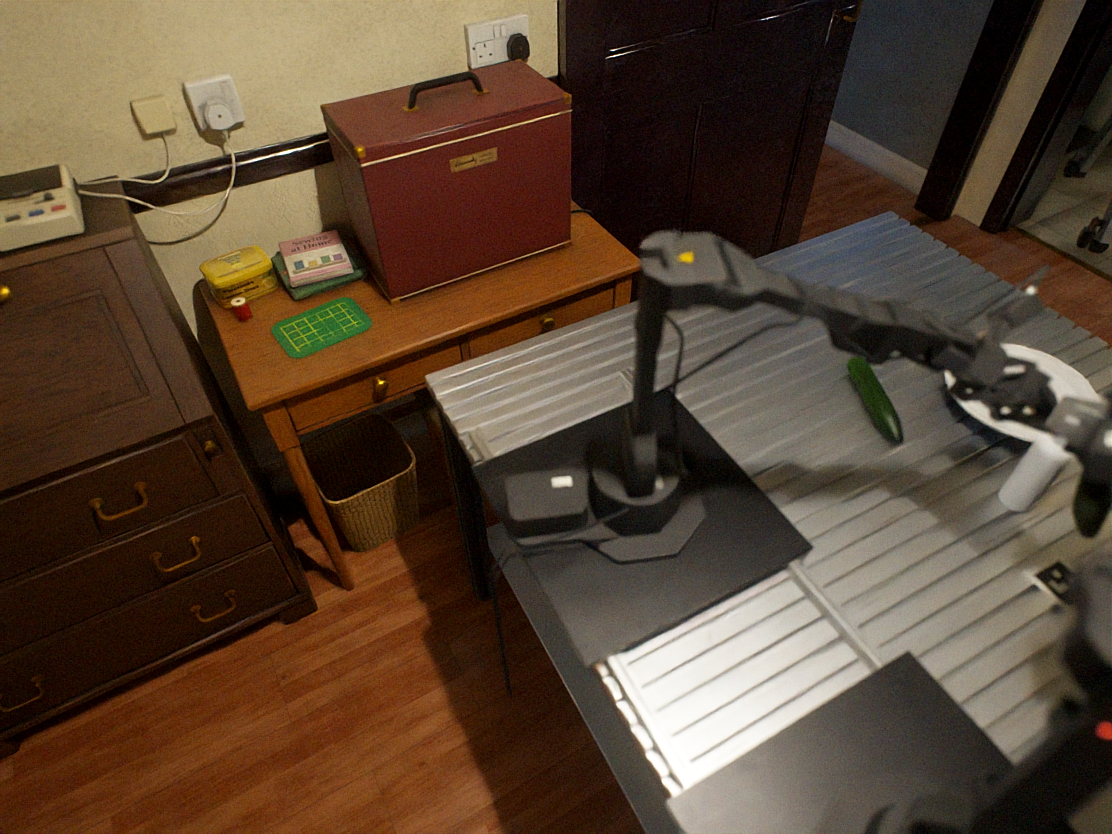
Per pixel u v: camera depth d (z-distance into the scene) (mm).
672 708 933
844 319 837
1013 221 3031
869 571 1053
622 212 2079
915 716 885
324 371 1402
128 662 1642
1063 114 2667
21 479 1217
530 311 1590
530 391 1320
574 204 1812
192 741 1654
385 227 1416
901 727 876
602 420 1229
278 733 1663
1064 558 1065
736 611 1025
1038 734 907
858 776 839
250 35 1382
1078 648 497
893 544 1084
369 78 1540
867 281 1531
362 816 1543
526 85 1472
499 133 1412
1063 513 1134
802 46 2015
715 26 1828
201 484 1427
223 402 1693
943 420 1255
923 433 1235
